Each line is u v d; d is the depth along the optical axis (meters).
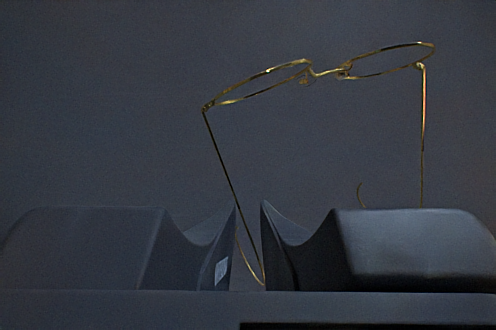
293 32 0.215
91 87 0.207
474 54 0.218
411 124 0.214
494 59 0.219
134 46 0.210
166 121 0.208
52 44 0.208
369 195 0.210
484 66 0.218
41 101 0.206
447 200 0.211
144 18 0.212
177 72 0.210
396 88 0.215
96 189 0.203
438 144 0.213
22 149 0.203
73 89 0.207
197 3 0.214
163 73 0.210
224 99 0.210
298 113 0.211
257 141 0.209
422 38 0.218
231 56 0.212
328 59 0.214
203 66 0.211
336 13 0.217
